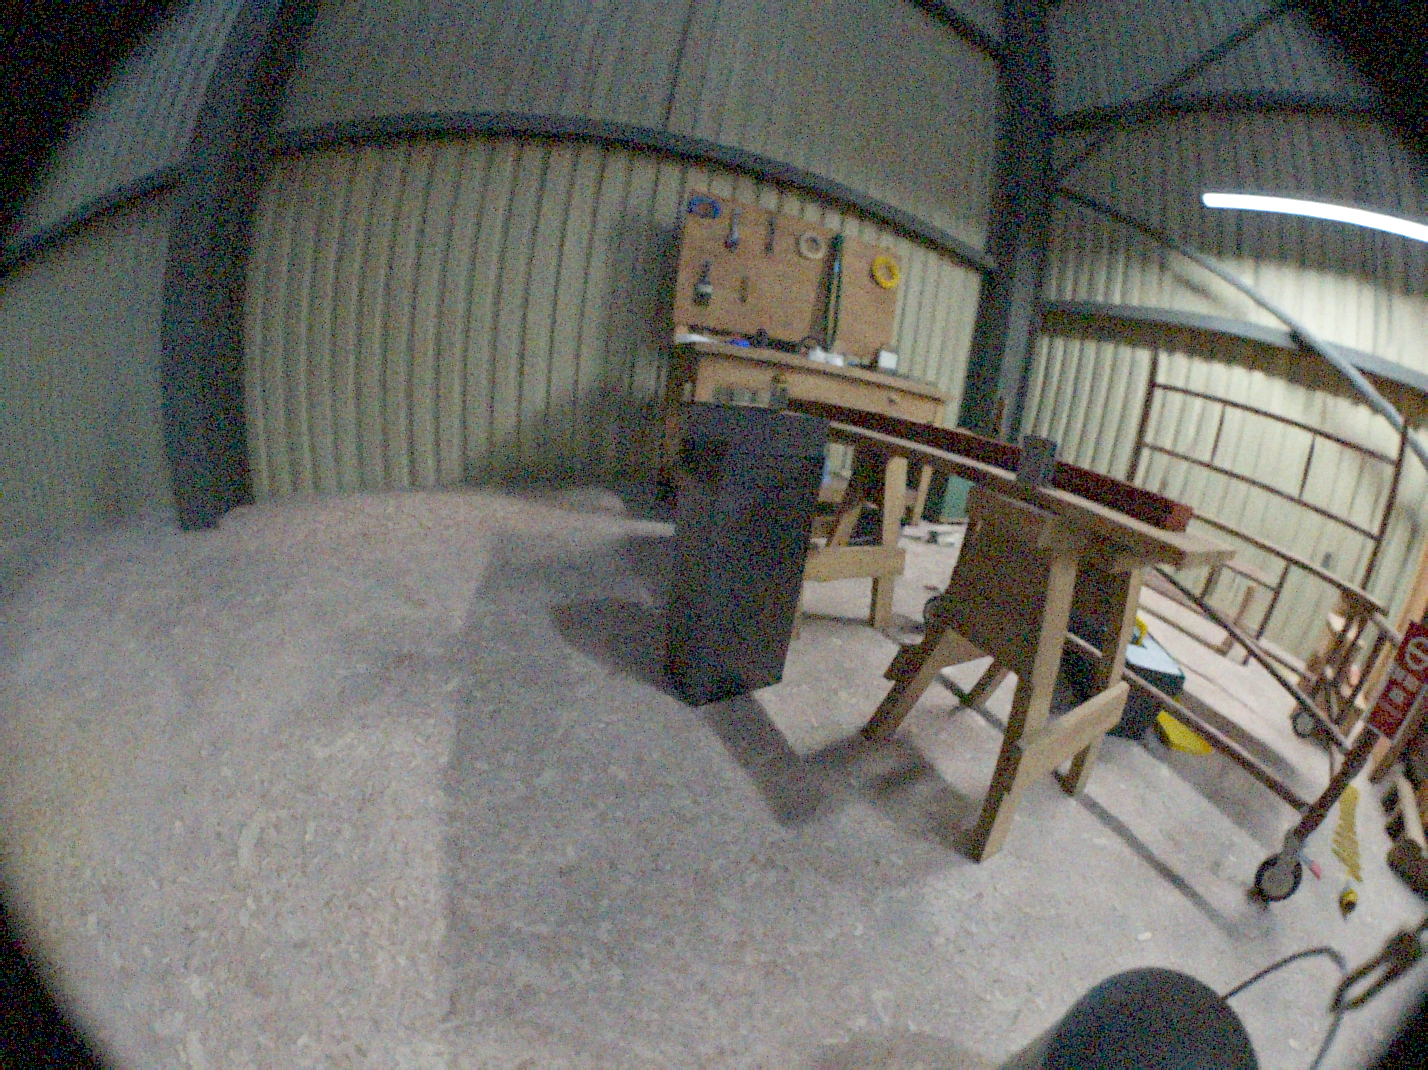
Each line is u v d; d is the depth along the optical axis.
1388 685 0.270
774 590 0.994
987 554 0.656
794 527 0.951
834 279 2.409
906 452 0.776
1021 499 0.571
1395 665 0.258
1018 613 0.606
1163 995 0.224
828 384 2.160
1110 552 0.458
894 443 0.802
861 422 1.063
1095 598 0.837
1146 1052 0.206
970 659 0.973
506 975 0.415
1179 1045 0.178
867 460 1.473
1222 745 0.612
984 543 0.660
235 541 1.363
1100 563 0.471
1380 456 0.573
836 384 2.176
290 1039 0.204
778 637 1.063
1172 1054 0.178
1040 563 0.569
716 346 1.842
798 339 2.583
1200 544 0.445
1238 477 1.194
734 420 0.773
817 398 2.171
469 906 0.493
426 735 0.778
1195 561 0.390
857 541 1.858
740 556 0.906
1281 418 0.965
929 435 0.877
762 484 0.861
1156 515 0.473
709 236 2.128
